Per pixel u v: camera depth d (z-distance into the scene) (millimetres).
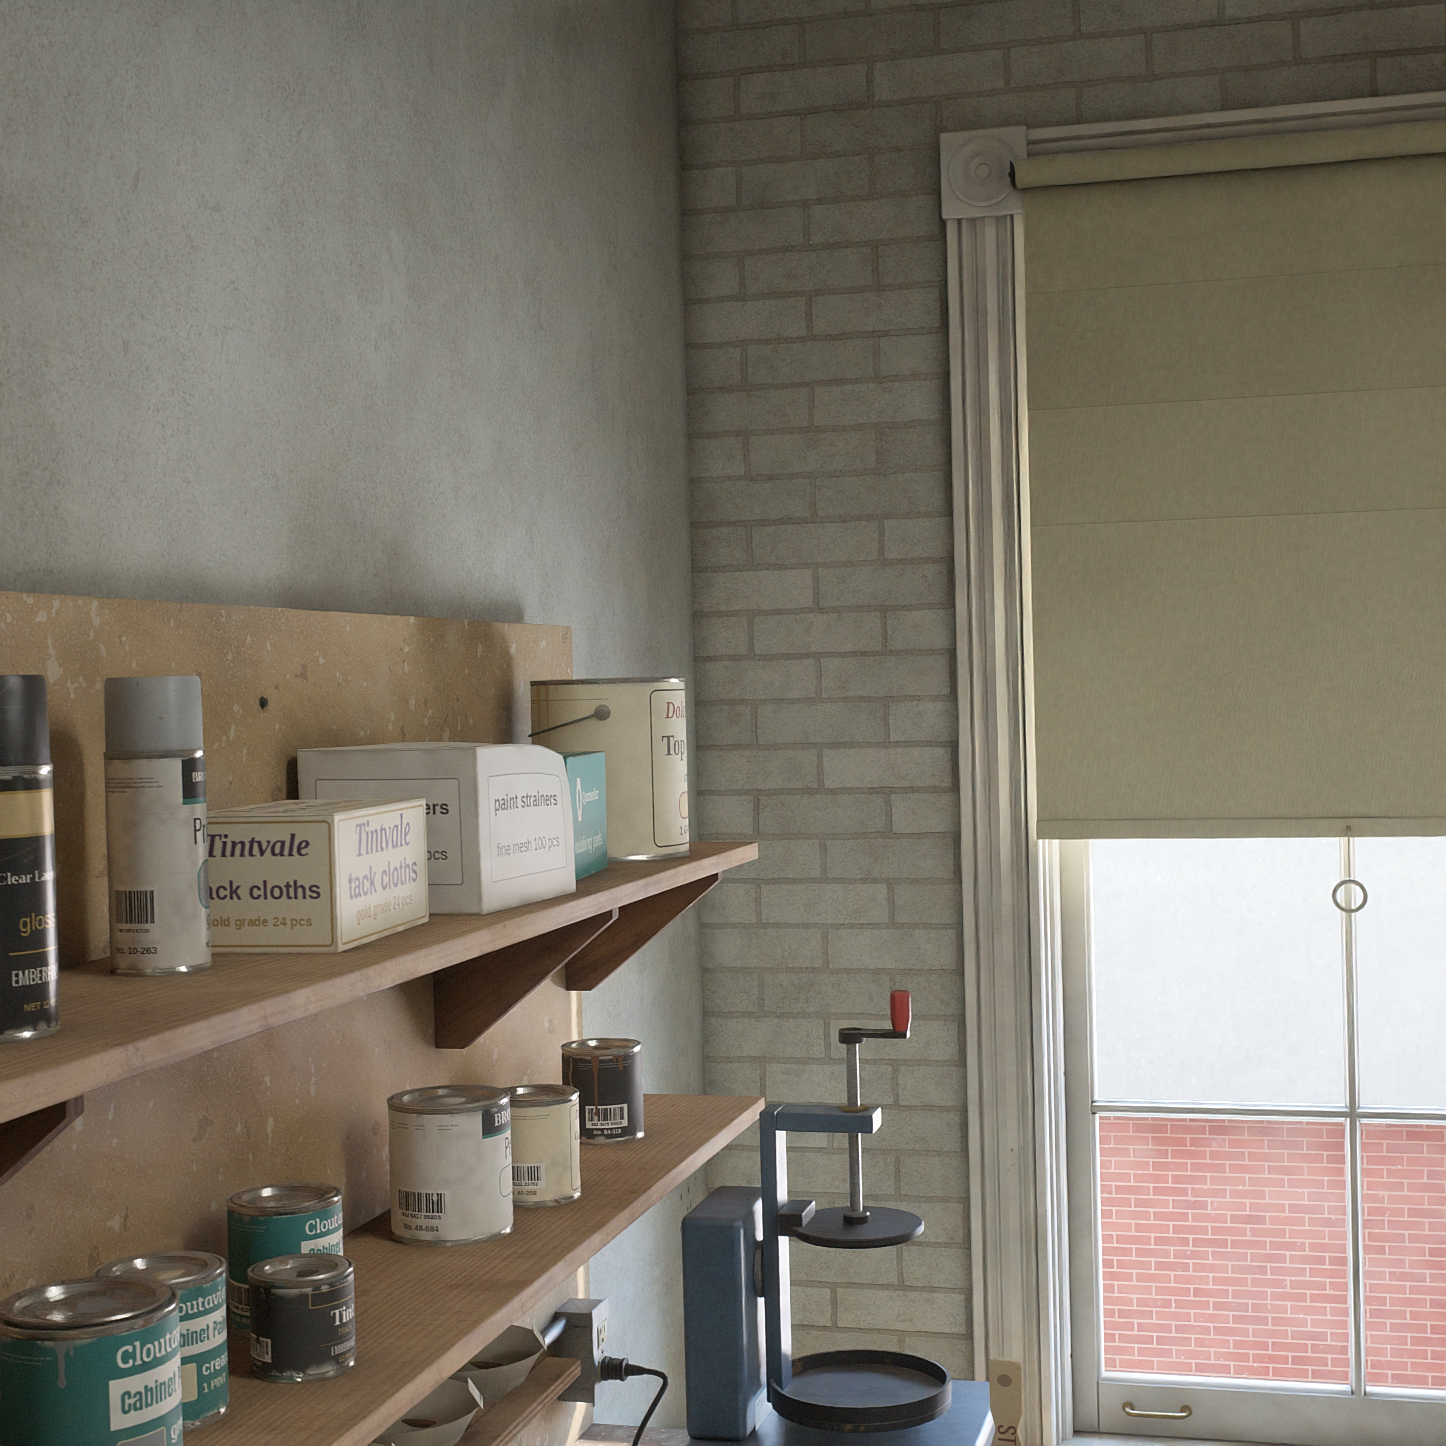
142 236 1702
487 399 2429
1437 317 2919
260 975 1411
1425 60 2951
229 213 1844
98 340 1636
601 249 2847
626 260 2954
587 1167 2157
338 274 2054
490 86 2460
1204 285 2998
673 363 3170
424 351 2255
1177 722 3019
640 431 3001
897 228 3146
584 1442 2502
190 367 1772
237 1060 1728
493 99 2468
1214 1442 3121
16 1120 1157
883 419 3158
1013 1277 3115
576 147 2755
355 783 1793
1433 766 2931
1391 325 2935
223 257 1832
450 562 2312
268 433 1906
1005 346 3092
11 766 1163
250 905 1535
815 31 3171
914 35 3133
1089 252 3040
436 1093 1951
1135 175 2992
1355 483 2950
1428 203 2920
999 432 3097
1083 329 3043
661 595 3084
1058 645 3059
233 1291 1621
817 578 3190
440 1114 1860
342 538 2050
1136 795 3036
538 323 2601
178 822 1428
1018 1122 3115
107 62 1657
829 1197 3207
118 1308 1281
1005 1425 1824
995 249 3092
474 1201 1868
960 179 3087
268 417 1906
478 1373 1896
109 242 1654
